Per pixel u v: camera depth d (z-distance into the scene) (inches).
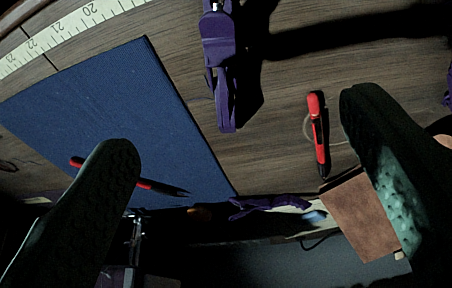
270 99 6.36
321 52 5.12
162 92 5.96
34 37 4.26
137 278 9.11
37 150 7.90
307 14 4.36
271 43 4.94
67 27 4.22
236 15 4.39
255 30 4.68
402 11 4.11
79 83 5.48
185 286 22.63
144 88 5.81
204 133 7.50
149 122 6.90
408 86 5.90
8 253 11.66
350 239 9.58
